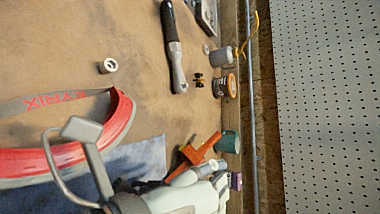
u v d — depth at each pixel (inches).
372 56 15.41
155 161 11.76
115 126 6.51
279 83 20.70
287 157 18.76
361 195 14.43
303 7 20.26
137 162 10.26
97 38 8.56
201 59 20.69
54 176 3.27
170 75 14.30
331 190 15.80
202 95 20.16
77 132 3.79
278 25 22.03
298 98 18.99
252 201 21.49
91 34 8.29
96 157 4.01
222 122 25.83
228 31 28.05
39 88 6.32
